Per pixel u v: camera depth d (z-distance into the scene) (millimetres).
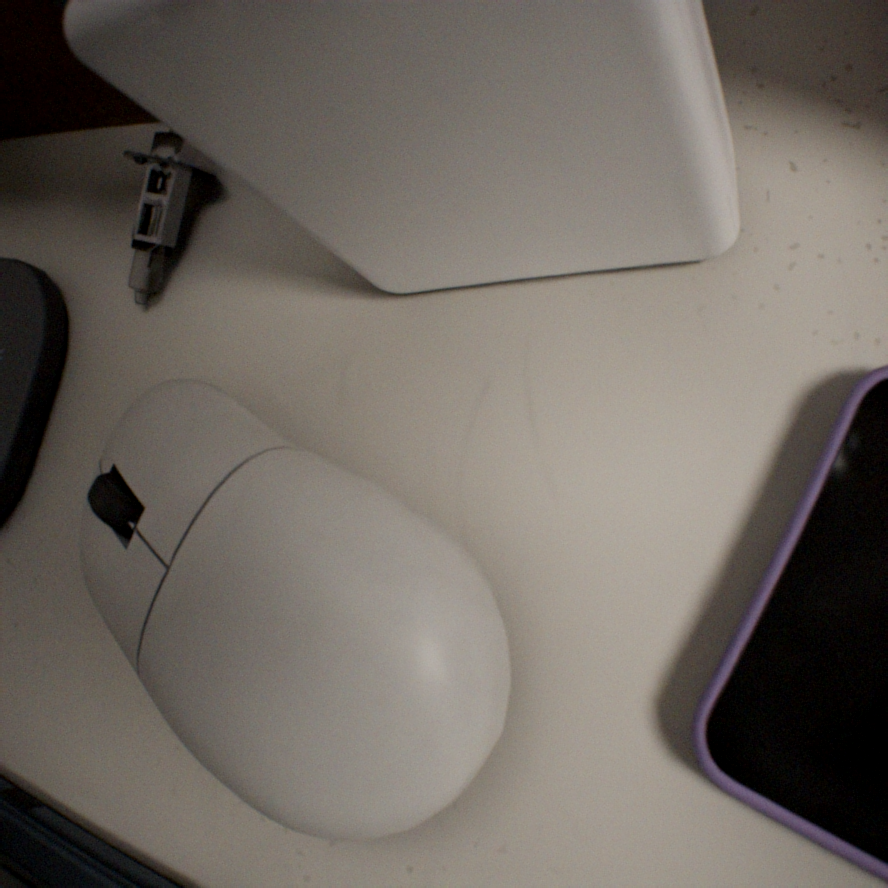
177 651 138
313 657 126
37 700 200
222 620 133
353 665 125
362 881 152
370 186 128
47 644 203
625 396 151
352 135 114
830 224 141
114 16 90
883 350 133
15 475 213
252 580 132
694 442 144
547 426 157
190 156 200
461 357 168
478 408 164
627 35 89
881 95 141
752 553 136
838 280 138
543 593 150
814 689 116
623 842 134
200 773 174
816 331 138
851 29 146
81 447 211
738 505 138
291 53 96
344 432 176
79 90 216
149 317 210
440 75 99
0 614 213
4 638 211
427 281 164
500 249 148
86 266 227
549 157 116
